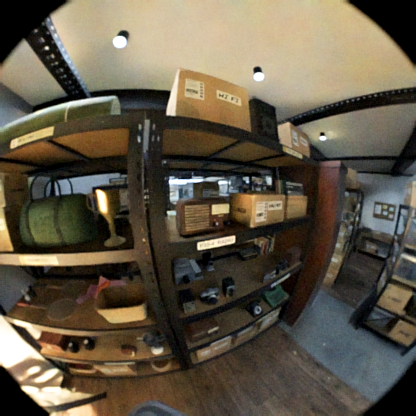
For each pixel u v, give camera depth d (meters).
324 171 0.923
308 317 1.277
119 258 0.431
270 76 0.715
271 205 0.781
